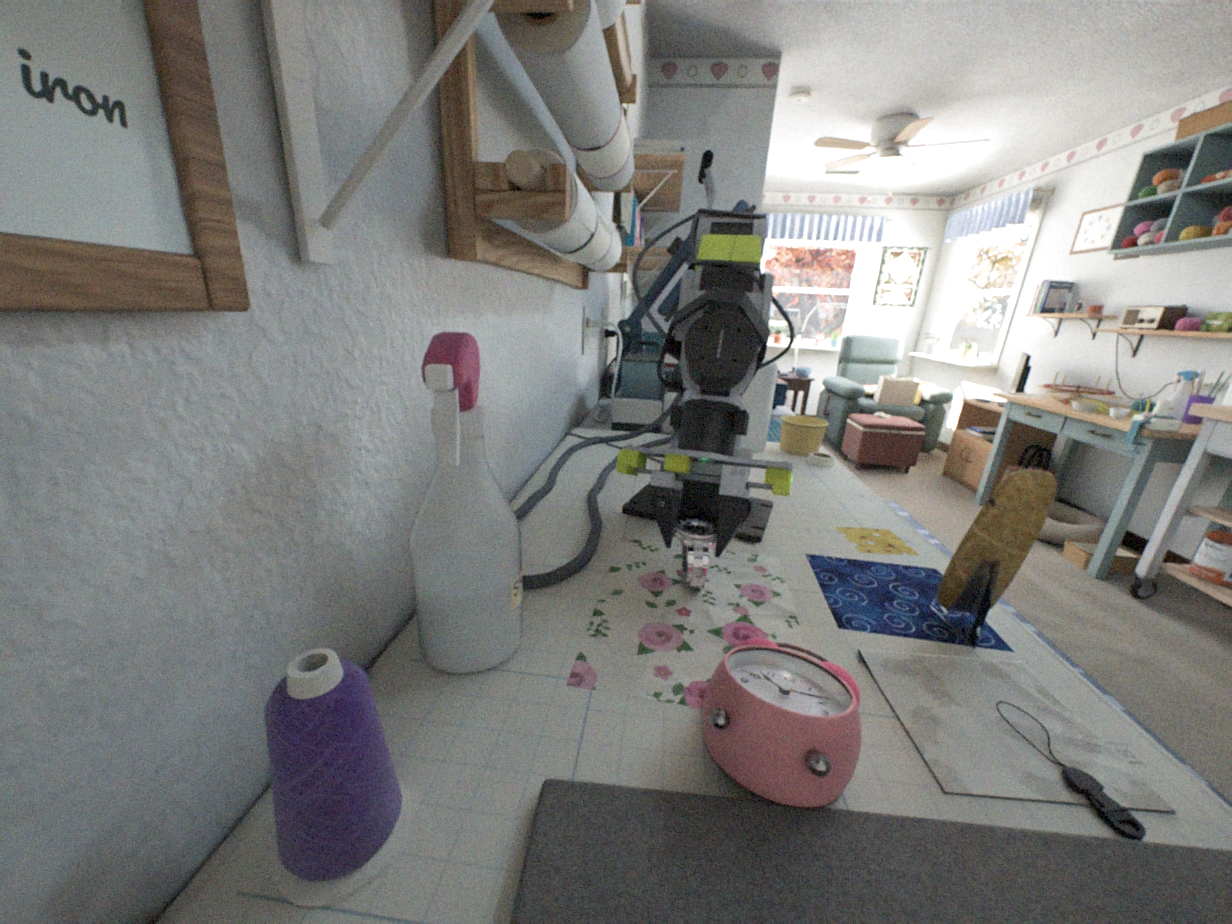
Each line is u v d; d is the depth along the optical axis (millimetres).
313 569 300
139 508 196
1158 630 1957
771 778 244
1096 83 2497
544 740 296
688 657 373
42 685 169
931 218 4824
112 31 161
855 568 519
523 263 611
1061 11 1949
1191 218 2376
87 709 183
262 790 273
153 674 207
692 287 459
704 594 458
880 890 215
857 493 746
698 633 401
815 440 926
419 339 406
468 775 271
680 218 2640
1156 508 2587
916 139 3374
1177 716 1518
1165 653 1817
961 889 217
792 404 5002
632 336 1555
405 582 415
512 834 242
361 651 359
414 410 407
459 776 271
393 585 396
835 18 2066
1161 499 2565
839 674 300
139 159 173
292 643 288
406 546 412
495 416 606
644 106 2351
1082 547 2530
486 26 487
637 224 1934
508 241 550
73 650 177
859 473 3787
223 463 232
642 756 288
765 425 924
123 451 188
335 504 316
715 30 2196
